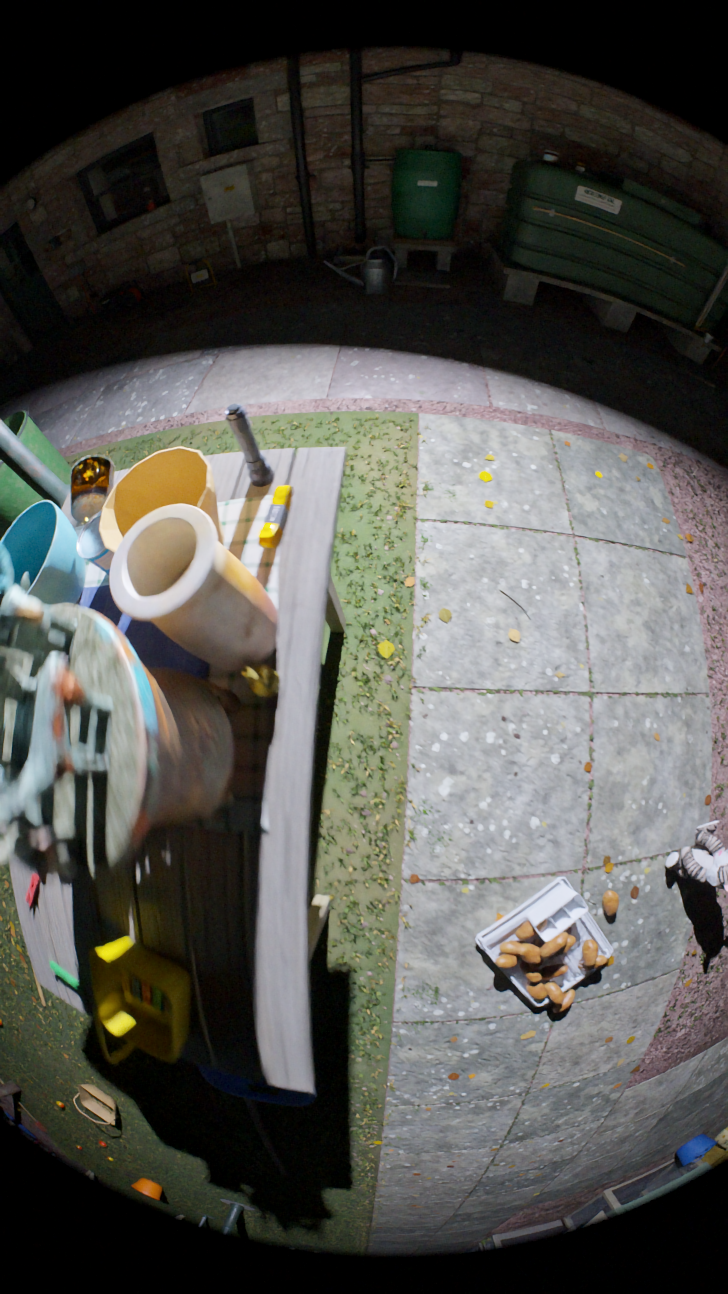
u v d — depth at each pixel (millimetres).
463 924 966
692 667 1171
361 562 1253
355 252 2019
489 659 1173
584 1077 713
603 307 1718
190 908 354
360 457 1370
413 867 1015
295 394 1478
